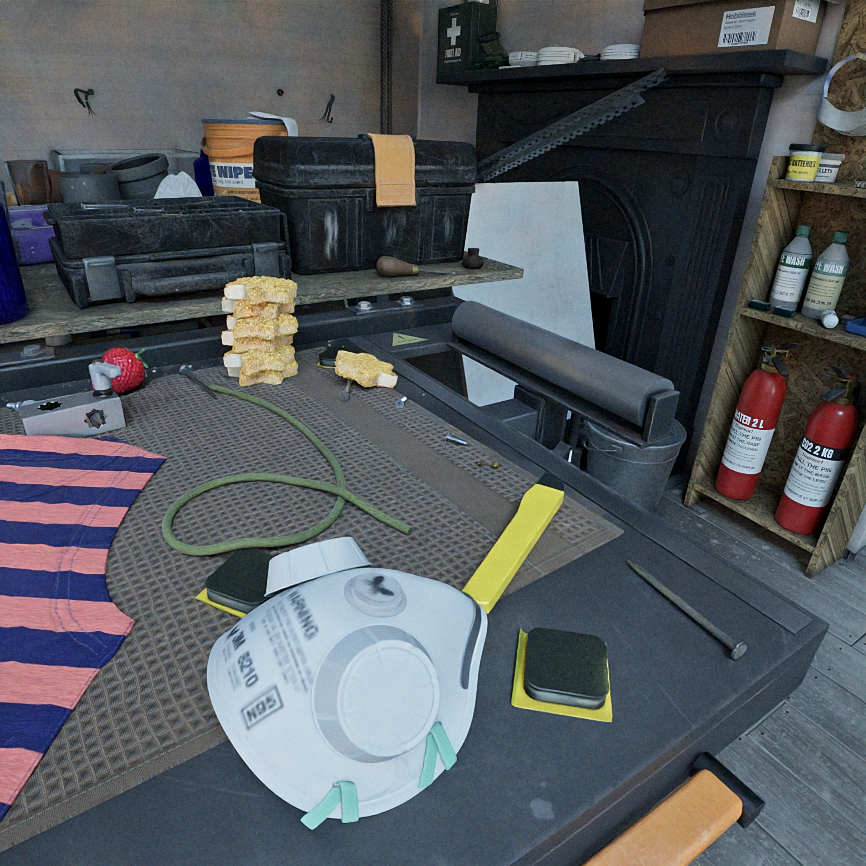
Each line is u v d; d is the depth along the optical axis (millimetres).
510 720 243
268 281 510
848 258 1423
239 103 3235
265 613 229
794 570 1552
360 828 202
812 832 946
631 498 1713
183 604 291
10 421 457
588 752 231
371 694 195
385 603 225
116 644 264
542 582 319
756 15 1314
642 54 1585
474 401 1658
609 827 234
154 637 271
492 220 1641
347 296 947
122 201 975
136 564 316
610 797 219
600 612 300
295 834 199
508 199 1669
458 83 2301
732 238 1635
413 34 3324
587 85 1851
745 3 1329
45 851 189
